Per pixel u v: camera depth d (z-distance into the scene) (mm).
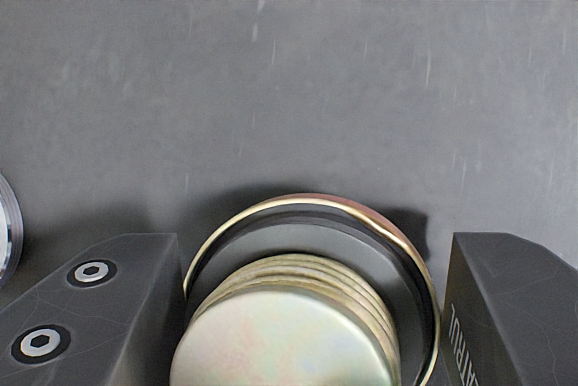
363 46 121
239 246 98
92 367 65
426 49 119
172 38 129
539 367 63
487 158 119
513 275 82
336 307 75
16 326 73
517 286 79
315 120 125
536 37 115
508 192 118
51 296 80
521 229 119
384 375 73
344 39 122
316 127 125
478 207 120
